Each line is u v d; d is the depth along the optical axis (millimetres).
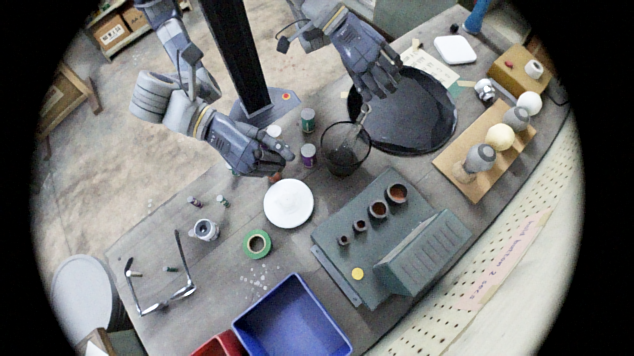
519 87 597
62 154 1794
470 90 646
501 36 722
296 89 1816
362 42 417
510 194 539
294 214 530
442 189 555
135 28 2090
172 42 613
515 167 561
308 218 553
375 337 463
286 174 593
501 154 567
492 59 685
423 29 739
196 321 493
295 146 618
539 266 199
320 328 472
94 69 2126
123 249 555
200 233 504
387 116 629
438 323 313
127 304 510
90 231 1540
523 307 174
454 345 212
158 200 1583
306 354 457
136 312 504
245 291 508
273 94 1499
